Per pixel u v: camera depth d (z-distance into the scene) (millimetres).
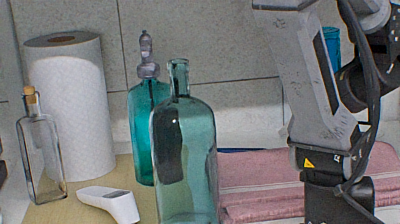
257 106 1270
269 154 1061
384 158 1032
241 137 1241
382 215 901
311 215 814
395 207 920
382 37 836
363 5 789
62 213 982
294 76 695
